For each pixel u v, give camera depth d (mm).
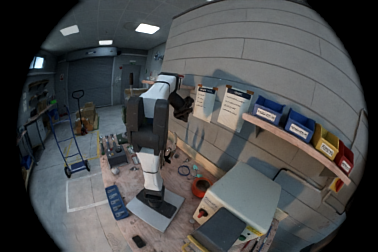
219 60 504
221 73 521
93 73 2964
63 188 649
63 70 1631
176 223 371
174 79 332
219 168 649
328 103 171
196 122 736
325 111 192
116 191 425
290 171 338
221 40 450
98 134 2129
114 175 513
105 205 868
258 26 276
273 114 252
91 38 1393
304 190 282
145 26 1724
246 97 458
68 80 2102
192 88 664
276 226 328
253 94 431
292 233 268
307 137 182
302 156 302
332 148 114
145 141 230
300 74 243
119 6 579
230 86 503
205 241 170
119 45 2914
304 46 164
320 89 188
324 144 138
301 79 246
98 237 453
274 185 323
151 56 4041
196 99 691
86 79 2836
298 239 206
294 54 224
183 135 870
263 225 181
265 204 247
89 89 3175
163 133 225
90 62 2567
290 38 197
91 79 3031
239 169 398
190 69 670
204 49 548
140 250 211
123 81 4297
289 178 352
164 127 220
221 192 290
